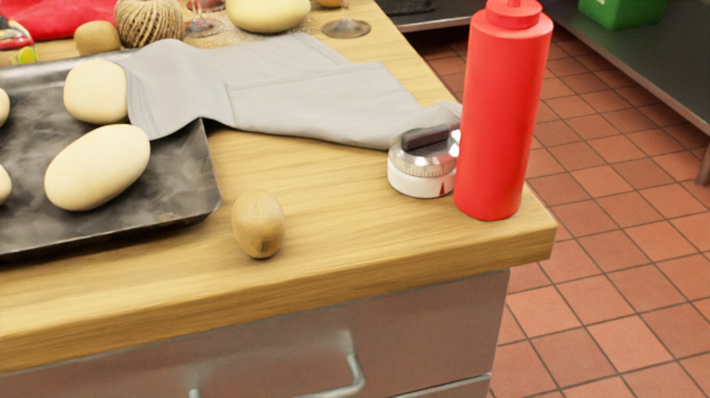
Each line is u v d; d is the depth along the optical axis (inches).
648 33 97.80
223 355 21.48
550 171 84.01
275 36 32.34
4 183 21.47
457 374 25.57
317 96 27.28
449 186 21.88
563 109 96.27
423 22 102.79
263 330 21.27
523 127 18.94
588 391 57.70
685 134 90.24
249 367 22.17
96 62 26.27
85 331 18.29
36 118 26.38
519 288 67.77
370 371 24.02
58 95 27.87
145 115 25.24
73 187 20.75
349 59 30.37
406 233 20.55
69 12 32.64
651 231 74.39
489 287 22.93
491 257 20.83
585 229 74.90
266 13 31.49
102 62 26.33
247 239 18.88
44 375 19.96
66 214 21.41
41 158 24.06
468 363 25.32
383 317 22.42
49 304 18.46
